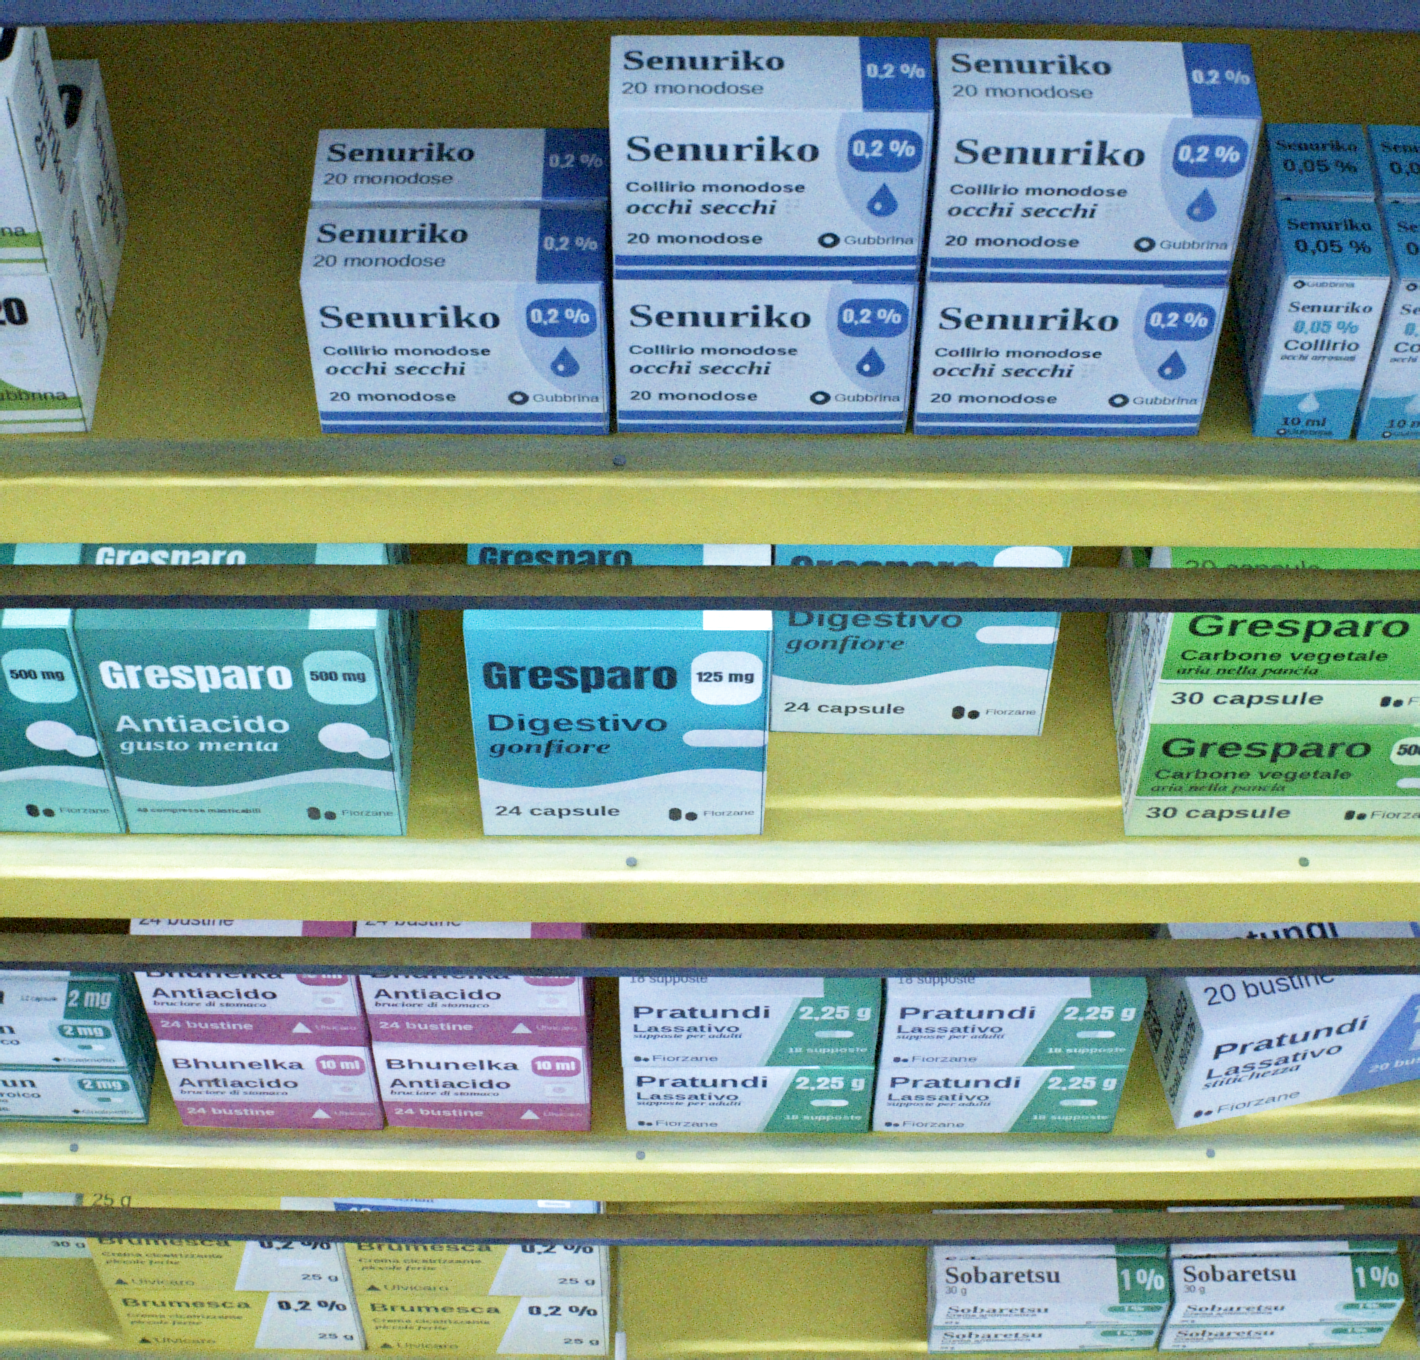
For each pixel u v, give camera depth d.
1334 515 0.886
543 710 1.001
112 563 0.979
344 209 0.850
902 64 0.791
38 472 0.878
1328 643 0.970
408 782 1.071
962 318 0.845
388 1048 1.193
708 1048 1.190
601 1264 1.358
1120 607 0.900
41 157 0.811
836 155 0.793
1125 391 0.870
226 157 0.956
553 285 0.834
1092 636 1.117
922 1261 1.474
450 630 1.118
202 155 0.957
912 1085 1.215
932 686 1.066
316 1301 1.397
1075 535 0.895
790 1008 1.164
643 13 0.673
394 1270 1.364
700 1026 1.175
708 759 1.024
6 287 0.834
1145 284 0.833
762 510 0.886
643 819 1.055
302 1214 1.266
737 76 0.788
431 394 0.872
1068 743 1.088
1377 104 0.974
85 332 0.875
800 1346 1.447
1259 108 0.783
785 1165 1.241
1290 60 0.986
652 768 1.029
